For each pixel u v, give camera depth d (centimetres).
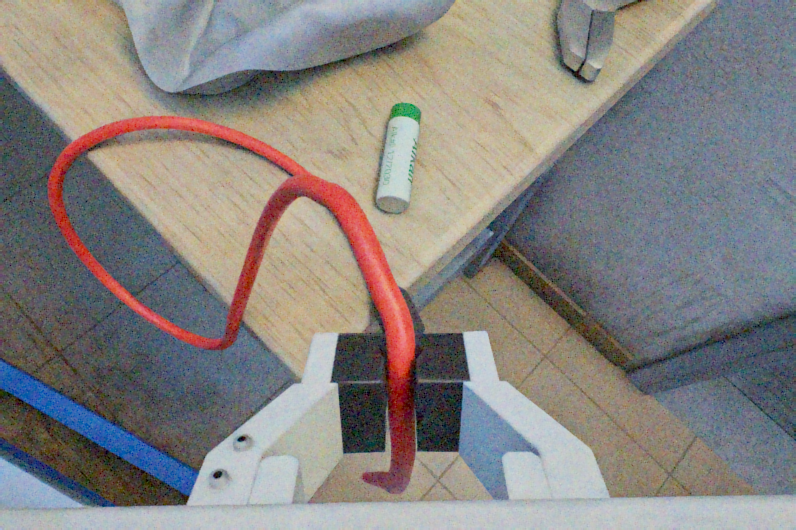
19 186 110.6
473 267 110.9
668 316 91.7
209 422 99.7
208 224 22.5
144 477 95.2
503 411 8.8
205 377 102.4
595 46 27.0
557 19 28.4
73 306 103.7
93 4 25.6
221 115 24.4
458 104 26.3
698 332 88.8
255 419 8.5
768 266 69.9
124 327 103.6
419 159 25.0
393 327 10.1
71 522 6.1
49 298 103.6
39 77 23.8
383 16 23.3
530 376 110.8
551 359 112.7
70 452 95.0
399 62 26.8
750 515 6.2
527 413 8.7
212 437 98.9
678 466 108.4
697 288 82.1
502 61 27.7
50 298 103.7
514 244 112.2
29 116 116.3
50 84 23.8
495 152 25.6
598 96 27.7
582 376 112.3
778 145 58.4
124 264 107.8
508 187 25.1
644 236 82.8
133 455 77.6
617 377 113.2
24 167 112.1
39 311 102.6
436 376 9.6
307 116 25.0
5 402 96.4
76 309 103.6
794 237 64.4
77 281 105.4
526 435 8.2
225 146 23.9
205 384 101.9
